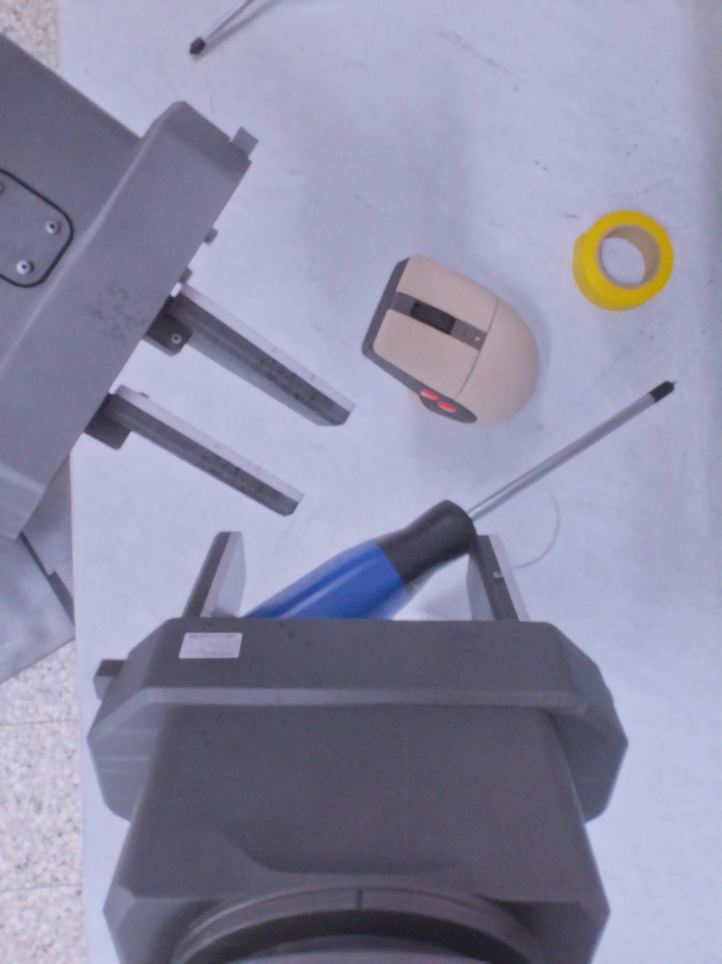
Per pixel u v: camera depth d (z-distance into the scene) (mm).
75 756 1266
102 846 403
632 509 434
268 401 423
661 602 432
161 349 193
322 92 436
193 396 421
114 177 161
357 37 439
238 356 187
